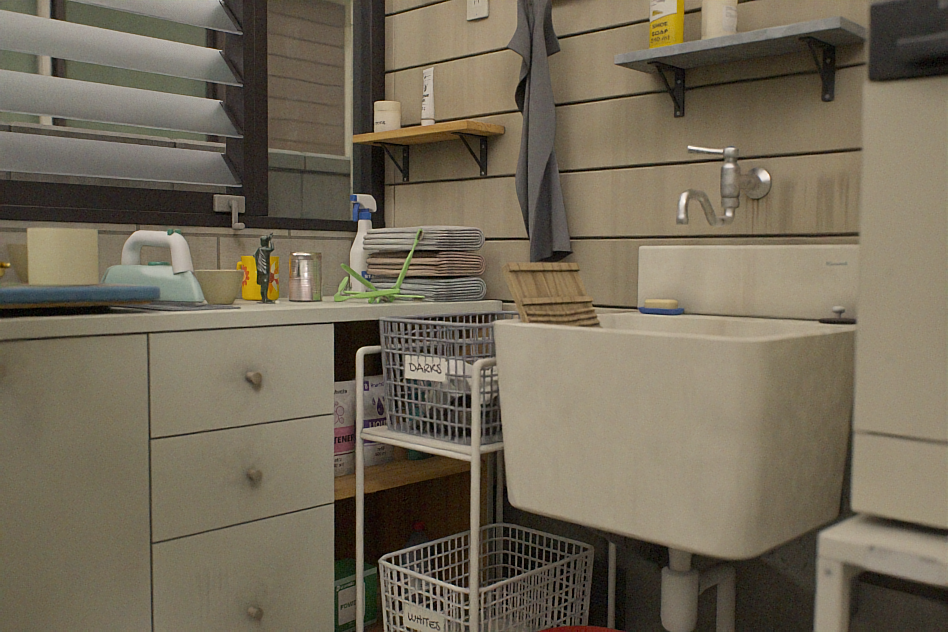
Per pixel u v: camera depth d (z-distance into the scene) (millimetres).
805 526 1492
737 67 1842
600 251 2086
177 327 1649
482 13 2292
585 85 2097
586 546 2050
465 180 2370
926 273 1109
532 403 1592
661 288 1955
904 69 1114
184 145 2397
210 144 2454
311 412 1872
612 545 2024
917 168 1112
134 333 1613
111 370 1570
